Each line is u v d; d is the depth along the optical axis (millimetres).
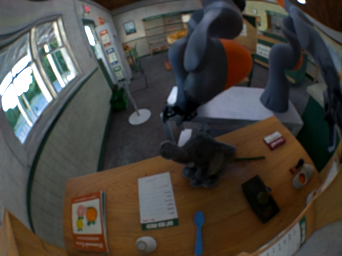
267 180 383
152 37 5092
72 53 1297
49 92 888
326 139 367
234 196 383
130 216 398
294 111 641
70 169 928
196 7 4361
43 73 757
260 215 283
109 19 3530
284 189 331
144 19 4199
